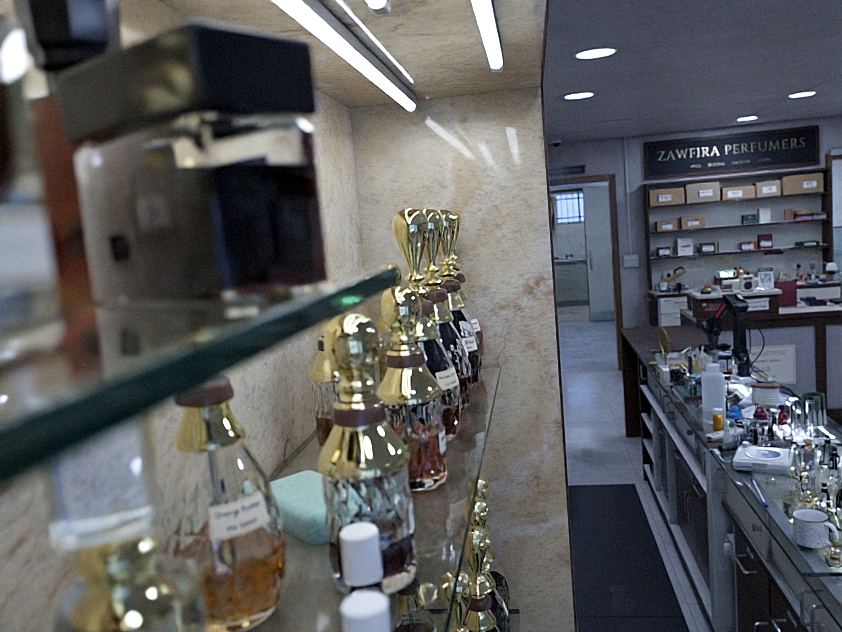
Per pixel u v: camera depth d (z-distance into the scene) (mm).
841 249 11099
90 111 257
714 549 2882
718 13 2875
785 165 7566
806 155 7533
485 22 651
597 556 3851
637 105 5381
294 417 848
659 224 7675
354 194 1204
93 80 253
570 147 7895
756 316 5505
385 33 755
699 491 3277
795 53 3863
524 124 1171
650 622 3205
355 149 1218
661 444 4291
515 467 1251
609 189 7891
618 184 7872
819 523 1954
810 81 4925
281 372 815
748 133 7577
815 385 5546
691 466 3246
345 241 1127
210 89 221
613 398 6984
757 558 2396
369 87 1042
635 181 7841
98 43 319
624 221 7915
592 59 3560
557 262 13657
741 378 3796
